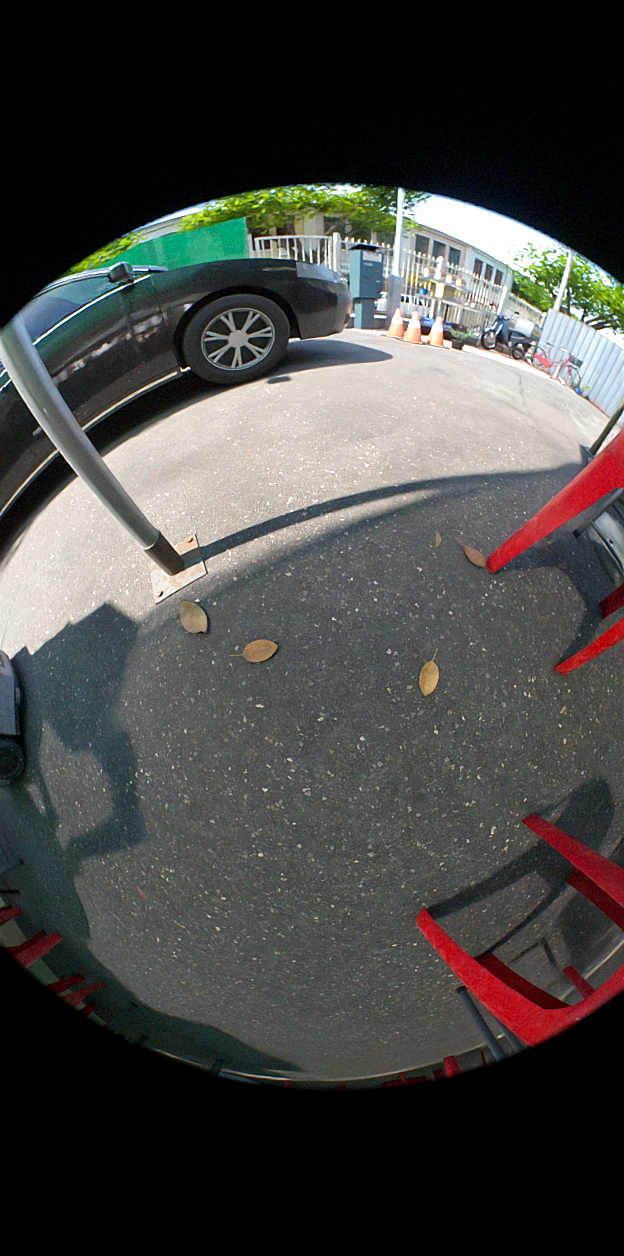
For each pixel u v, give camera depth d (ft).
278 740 1.420
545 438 2.783
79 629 1.657
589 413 5.223
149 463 2.397
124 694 1.488
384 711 1.470
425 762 1.368
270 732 1.435
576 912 0.704
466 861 1.131
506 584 1.737
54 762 1.253
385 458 2.196
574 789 1.212
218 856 1.162
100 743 1.359
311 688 1.516
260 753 1.395
